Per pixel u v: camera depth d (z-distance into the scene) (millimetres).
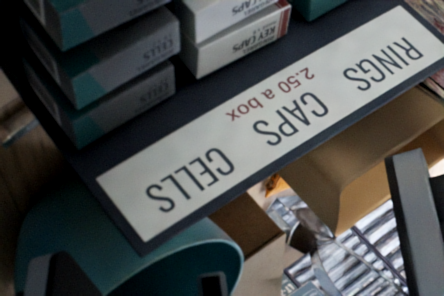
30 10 425
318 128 530
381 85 558
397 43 580
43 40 445
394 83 561
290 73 550
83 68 439
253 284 860
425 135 771
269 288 900
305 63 557
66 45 413
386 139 671
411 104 692
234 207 833
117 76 461
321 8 565
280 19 540
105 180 483
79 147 479
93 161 488
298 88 544
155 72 487
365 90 553
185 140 508
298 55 560
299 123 530
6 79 526
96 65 442
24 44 482
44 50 448
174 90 511
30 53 480
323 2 562
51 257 161
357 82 556
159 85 496
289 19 576
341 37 574
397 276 3250
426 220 145
